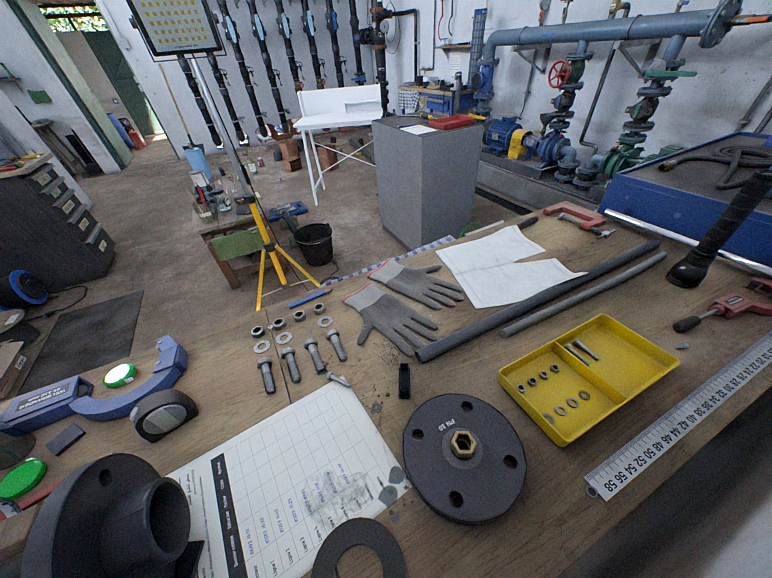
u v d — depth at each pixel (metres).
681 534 0.466
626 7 1.946
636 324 0.543
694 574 0.341
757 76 1.737
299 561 0.326
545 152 2.595
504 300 0.613
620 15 2.180
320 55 5.098
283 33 4.514
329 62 5.215
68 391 0.481
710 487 0.567
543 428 0.406
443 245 0.797
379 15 4.086
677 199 0.710
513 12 2.868
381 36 4.341
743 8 1.696
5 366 1.559
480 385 0.473
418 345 0.530
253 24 4.325
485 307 0.603
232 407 0.476
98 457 0.431
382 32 4.278
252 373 0.524
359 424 0.439
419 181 1.795
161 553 0.257
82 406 0.464
